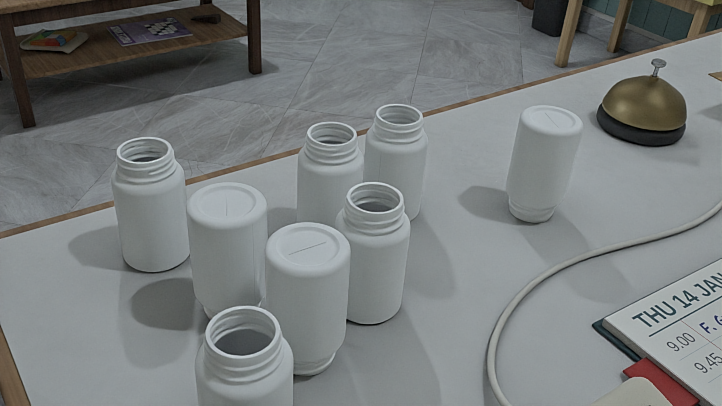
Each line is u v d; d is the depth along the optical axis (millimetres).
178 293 474
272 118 2619
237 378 322
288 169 611
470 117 713
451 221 562
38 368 414
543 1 3455
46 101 2623
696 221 574
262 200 420
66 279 479
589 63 3239
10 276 478
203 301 436
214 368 326
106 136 2439
